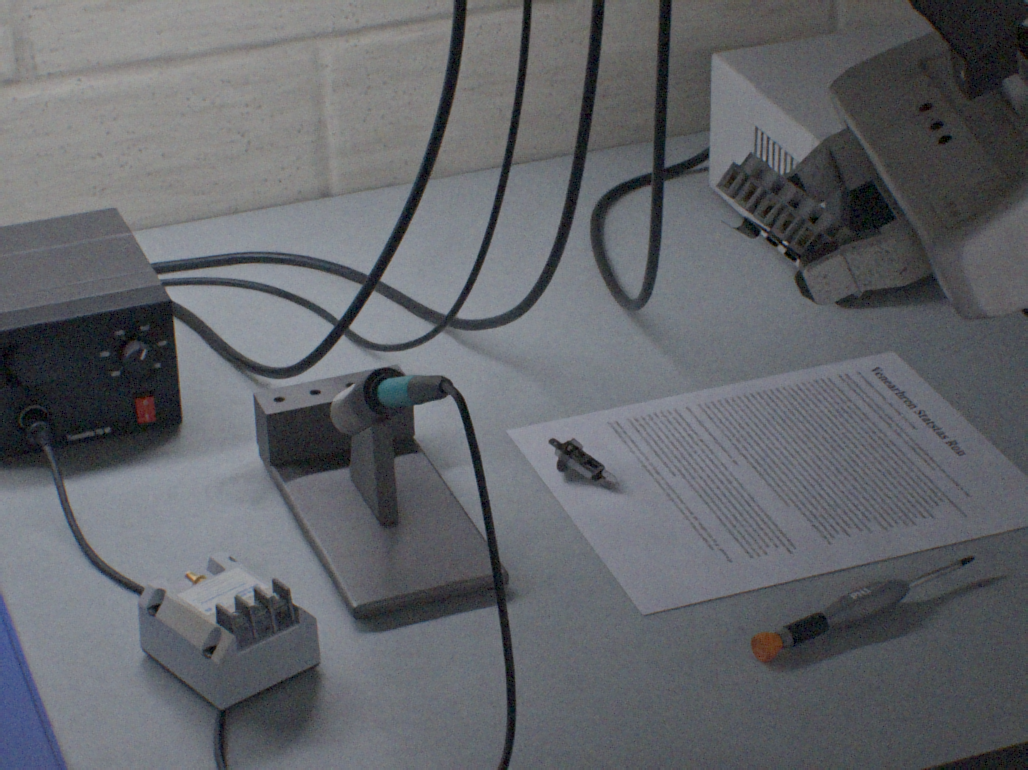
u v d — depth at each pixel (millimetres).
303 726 1323
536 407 1604
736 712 1328
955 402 1602
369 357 1663
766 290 1737
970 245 979
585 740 1309
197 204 1841
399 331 1693
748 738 1308
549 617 1404
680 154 1931
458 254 1790
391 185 1891
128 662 1374
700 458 1546
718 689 1345
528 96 1901
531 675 1358
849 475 1527
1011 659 1365
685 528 1479
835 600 1415
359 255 1791
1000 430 1571
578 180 1531
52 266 1583
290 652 1346
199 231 1828
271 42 1810
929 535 1469
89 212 1649
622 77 1923
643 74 1928
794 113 1727
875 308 1712
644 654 1373
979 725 1316
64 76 1766
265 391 1531
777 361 1651
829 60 1807
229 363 1659
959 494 1507
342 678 1358
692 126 1964
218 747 1301
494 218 1529
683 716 1325
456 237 1814
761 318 1702
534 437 1570
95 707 1340
